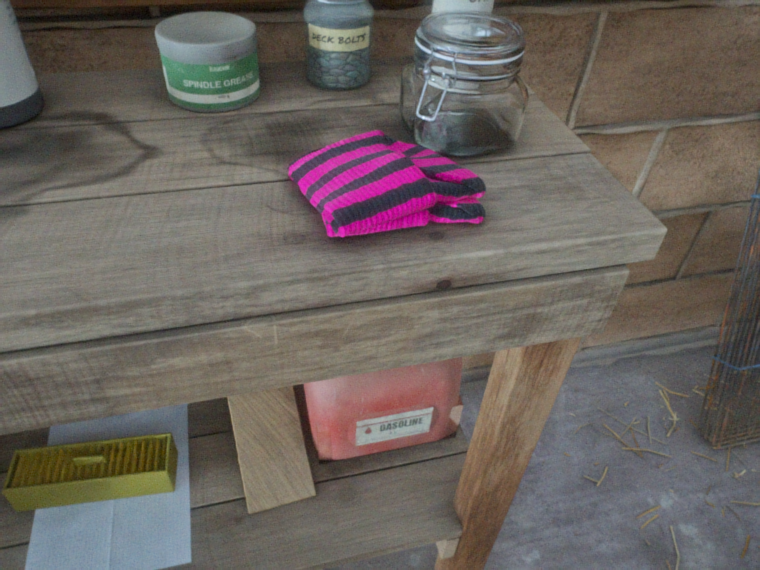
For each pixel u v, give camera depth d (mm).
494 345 519
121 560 782
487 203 499
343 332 458
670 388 1431
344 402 805
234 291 411
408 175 447
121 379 431
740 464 1281
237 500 853
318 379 489
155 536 808
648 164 1073
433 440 928
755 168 1156
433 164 472
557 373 616
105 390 435
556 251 467
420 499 867
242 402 880
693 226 1229
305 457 880
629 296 1340
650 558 1118
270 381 475
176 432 931
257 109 609
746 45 956
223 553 796
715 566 1113
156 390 449
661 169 1095
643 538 1147
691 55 942
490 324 498
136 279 407
